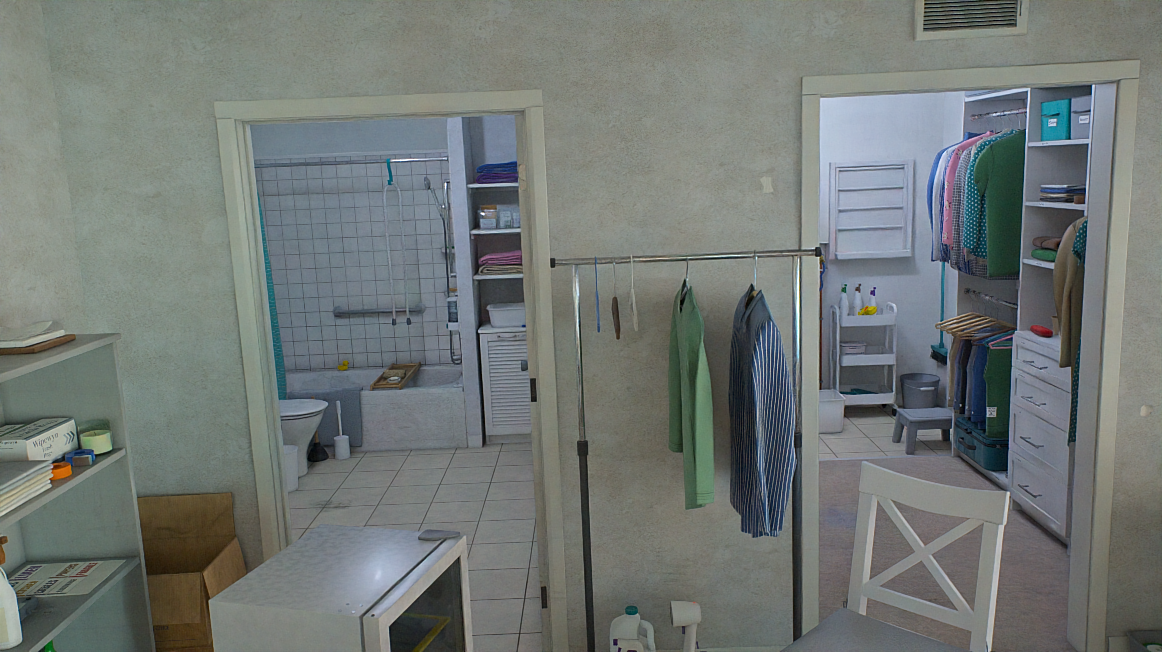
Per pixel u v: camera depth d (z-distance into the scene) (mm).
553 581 3309
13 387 2638
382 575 2280
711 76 3014
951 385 5436
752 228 3101
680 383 3111
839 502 4953
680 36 2993
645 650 3088
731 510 3275
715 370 3186
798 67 3010
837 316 6431
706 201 3085
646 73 3013
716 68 3010
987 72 3000
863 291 6685
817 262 3107
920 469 5423
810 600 3320
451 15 2982
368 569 2319
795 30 2990
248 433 3226
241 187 3072
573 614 3344
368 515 5048
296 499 5352
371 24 2987
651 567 3312
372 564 2347
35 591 2517
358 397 6124
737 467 3037
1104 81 3018
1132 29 2990
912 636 2601
